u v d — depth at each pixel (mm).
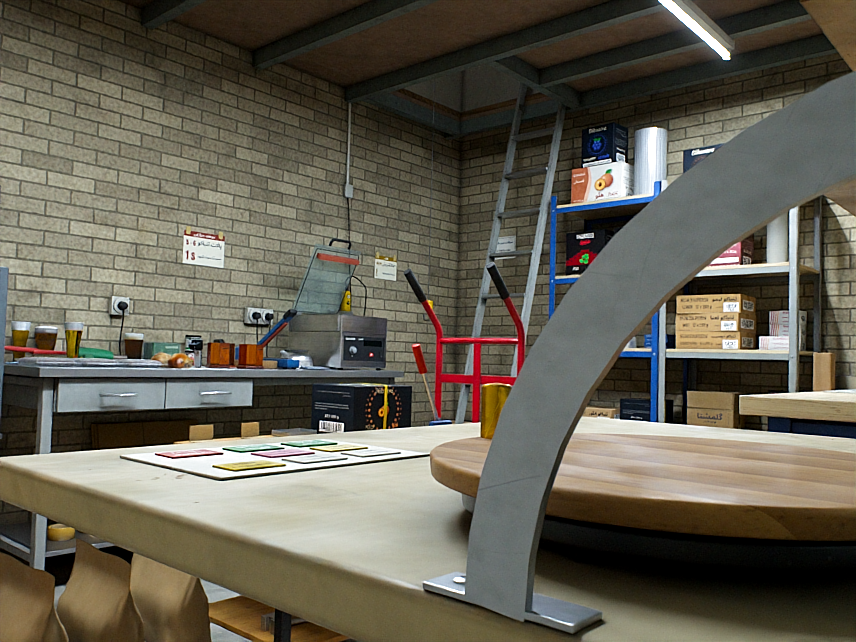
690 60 4110
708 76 4113
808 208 3923
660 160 4187
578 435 361
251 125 4140
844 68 3846
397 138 5017
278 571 233
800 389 3901
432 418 5254
